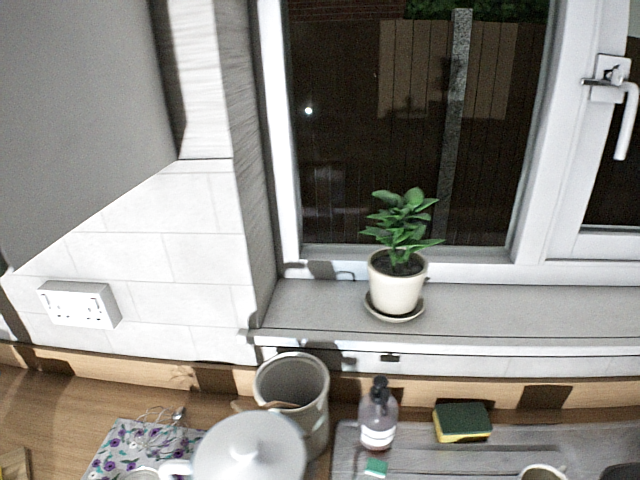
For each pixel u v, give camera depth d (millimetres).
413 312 674
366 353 659
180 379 740
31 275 660
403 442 635
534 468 493
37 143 269
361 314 683
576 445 594
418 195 596
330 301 721
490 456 603
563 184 623
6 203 243
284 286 773
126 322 691
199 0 405
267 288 711
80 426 674
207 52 435
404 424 665
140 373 747
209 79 452
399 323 657
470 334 623
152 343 713
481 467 587
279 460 363
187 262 598
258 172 632
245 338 645
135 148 405
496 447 613
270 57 574
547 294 708
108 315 642
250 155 584
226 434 391
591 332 604
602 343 579
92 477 581
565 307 669
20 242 257
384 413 524
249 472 351
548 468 486
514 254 720
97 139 341
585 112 568
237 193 527
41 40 259
